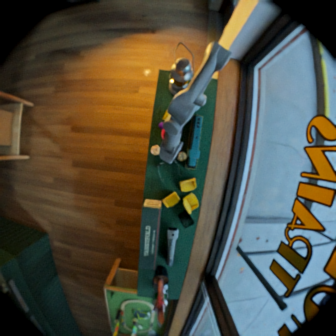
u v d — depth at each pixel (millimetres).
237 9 483
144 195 857
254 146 852
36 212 1454
